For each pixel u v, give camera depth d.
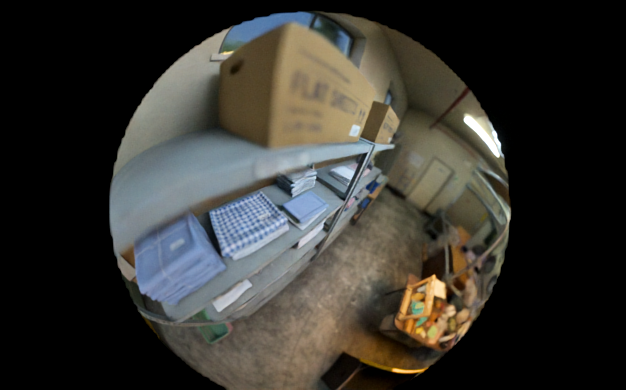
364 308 1.423
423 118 2.517
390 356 0.796
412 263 2.122
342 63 0.168
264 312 1.210
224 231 0.421
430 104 1.592
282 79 0.133
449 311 0.700
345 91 0.245
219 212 0.475
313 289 1.564
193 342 0.554
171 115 0.205
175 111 0.209
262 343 0.910
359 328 1.197
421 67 0.582
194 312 0.249
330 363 0.810
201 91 0.236
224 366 0.482
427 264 1.947
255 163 0.183
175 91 0.151
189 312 0.230
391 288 1.686
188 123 0.282
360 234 2.495
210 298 0.301
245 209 0.509
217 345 0.695
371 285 1.709
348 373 0.520
